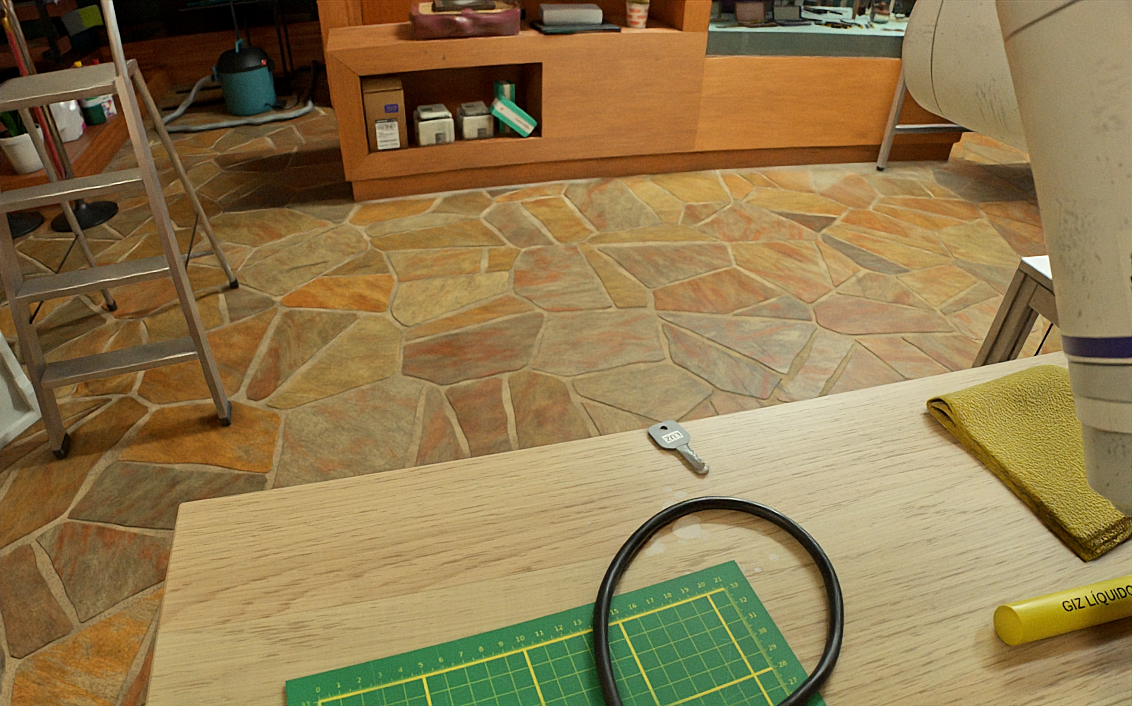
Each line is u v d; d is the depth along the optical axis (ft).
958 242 7.948
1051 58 0.599
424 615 1.112
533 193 8.759
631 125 8.751
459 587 1.157
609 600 1.104
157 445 5.050
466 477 1.362
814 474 1.367
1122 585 1.044
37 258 7.567
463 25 7.454
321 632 1.080
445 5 7.702
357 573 1.175
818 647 1.058
